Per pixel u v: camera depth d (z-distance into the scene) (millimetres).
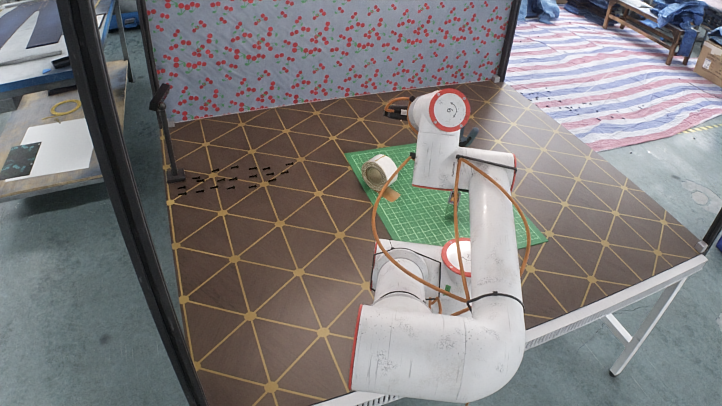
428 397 603
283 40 1788
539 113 2060
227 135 1762
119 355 1841
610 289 1263
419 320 619
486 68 2243
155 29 1573
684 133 3709
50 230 2373
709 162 3368
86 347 1850
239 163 1626
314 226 1400
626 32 5883
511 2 2064
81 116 2934
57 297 2035
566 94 4070
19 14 2782
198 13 1601
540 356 1971
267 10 1692
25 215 2448
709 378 1871
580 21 6010
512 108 2076
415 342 593
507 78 4227
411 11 1915
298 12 1742
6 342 1810
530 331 1148
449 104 863
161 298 636
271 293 1195
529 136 1892
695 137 3675
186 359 733
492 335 609
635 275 1309
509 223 776
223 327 1104
